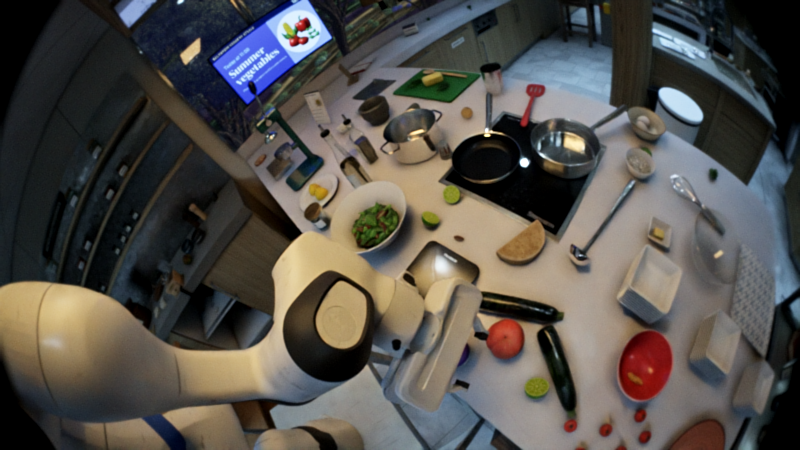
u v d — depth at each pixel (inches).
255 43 44.07
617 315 16.97
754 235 8.83
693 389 9.25
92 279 40.49
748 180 21.70
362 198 32.98
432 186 32.68
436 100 42.67
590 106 28.88
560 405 15.71
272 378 8.96
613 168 23.32
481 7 71.34
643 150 21.36
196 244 56.61
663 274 13.79
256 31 42.36
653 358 12.82
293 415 22.82
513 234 25.19
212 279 55.25
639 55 33.12
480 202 28.68
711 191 15.01
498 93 37.18
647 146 22.11
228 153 63.36
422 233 29.72
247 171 70.19
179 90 43.54
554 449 13.85
